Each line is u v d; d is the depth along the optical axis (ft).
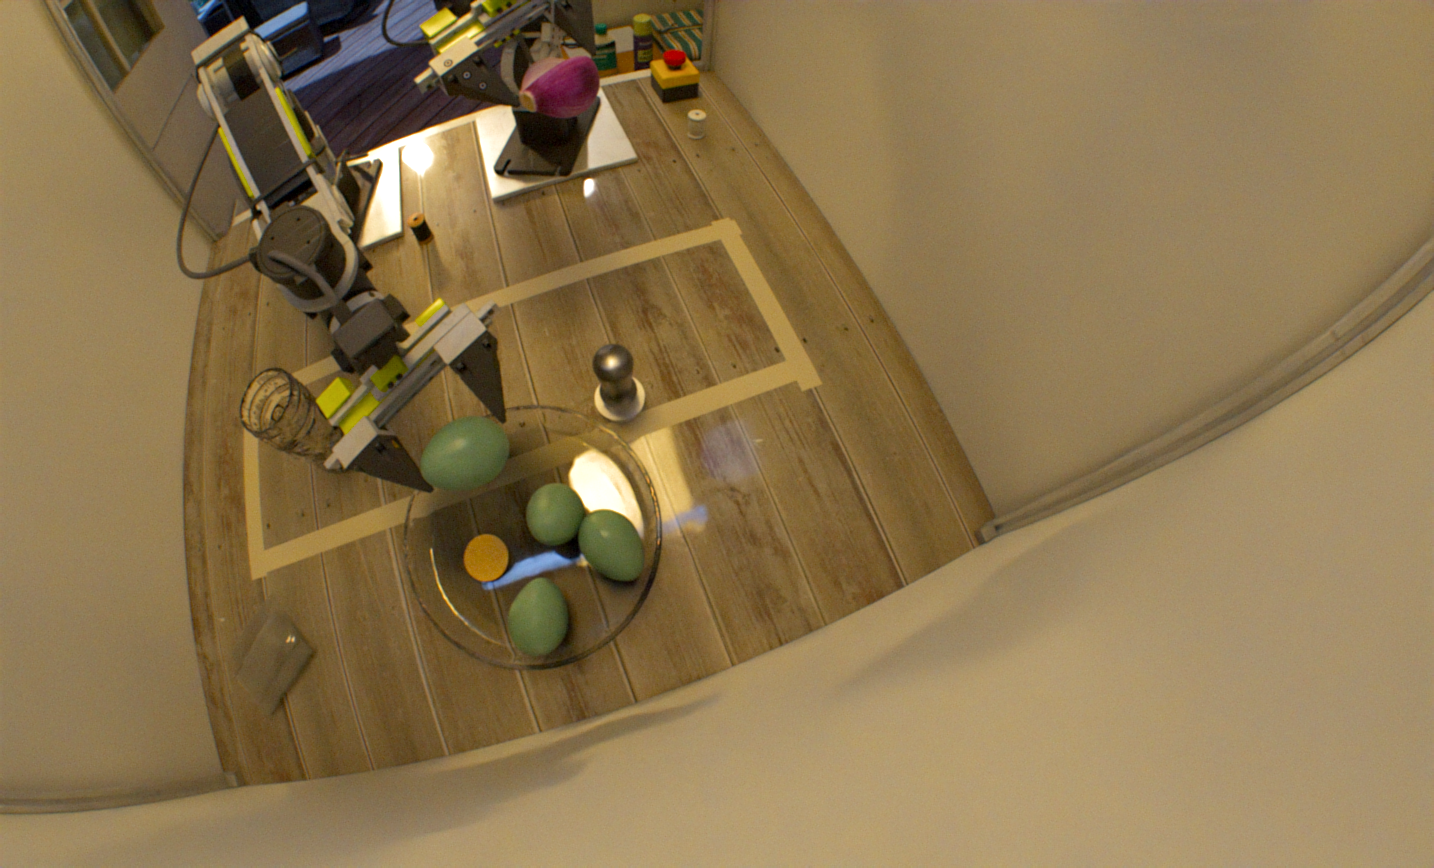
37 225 0.898
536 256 2.282
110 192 1.386
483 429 1.324
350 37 7.664
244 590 1.646
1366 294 0.381
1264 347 0.678
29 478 0.836
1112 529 0.771
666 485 1.898
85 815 0.482
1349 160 0.325
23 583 0.696
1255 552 0.285
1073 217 1.124
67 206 1.080
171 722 1.182
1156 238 0.893
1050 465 1.509
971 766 0.305
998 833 0.206
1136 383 1.089
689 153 2.573
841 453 1.963
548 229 2.345
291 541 1.744
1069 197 1.110
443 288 2.209
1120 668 0.303
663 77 2.591
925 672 0.617
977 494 1.910
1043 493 1.573
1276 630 0.176
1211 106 0.602
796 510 1.875
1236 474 0.512
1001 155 1.280
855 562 1.805
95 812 0.545
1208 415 0.833
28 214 0.831
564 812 0.570
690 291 2.223
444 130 2.677
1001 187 1.336
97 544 1.134
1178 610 0.317
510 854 0.441
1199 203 0.740
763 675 1.214
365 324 1.035
